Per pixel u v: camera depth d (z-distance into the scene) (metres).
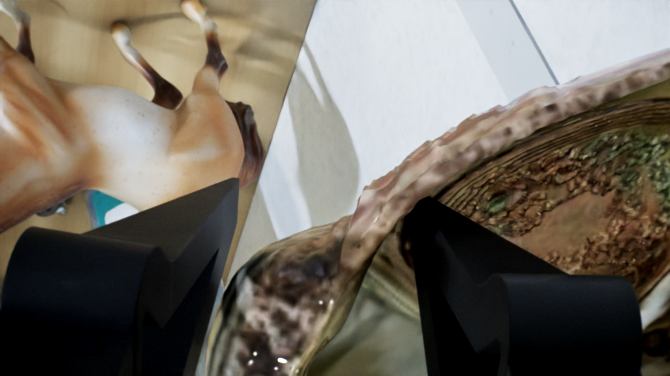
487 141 0.192
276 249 0.207
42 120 0.471
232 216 0.219
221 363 0.205
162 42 0.626
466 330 0.175
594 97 0.194
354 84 0.609
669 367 0.271
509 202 0.239
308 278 0.198
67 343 0.144
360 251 0.194
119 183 0.499
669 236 0.260
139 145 0.497
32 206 0.461
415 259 0.220
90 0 0.580
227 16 0.628
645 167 0.249
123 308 0.148
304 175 0.691
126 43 0.591
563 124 0.226
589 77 0.202
